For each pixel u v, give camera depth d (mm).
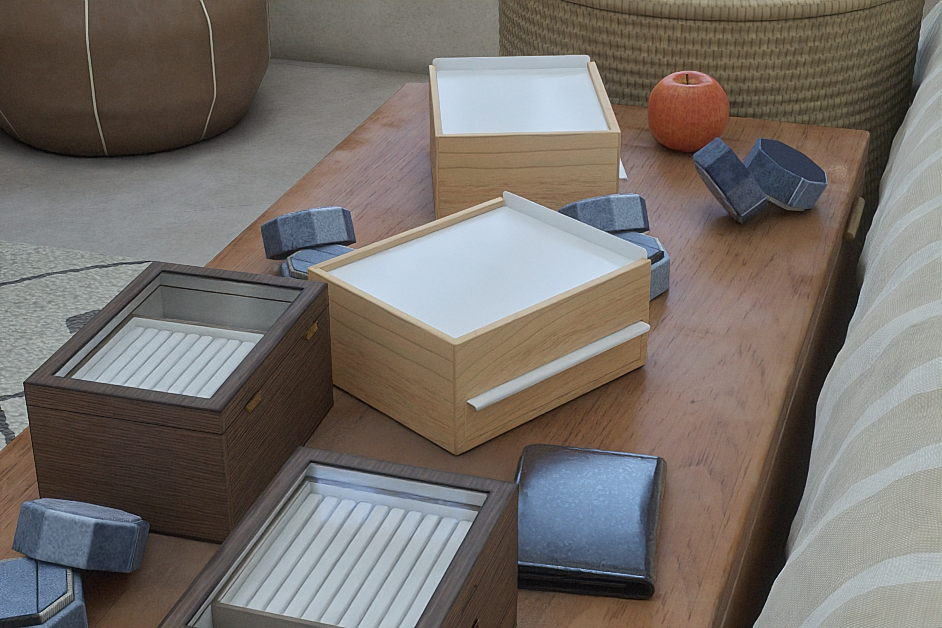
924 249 983
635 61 1407
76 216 2306
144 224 2281
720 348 1006
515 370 903
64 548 758
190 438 798
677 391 960
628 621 768
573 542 798
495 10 2753
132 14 2372
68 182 2417
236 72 2498
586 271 952
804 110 1419
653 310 1052
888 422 811
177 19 2398
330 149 2531
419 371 894
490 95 1221
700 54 1386
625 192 1225
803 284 1085
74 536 758
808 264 1112
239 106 2562
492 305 913
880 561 696
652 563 789
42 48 2376
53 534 758
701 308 1055
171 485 815
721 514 847
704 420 930
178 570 805
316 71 2860
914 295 930
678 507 852
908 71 1499
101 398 803
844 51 1408
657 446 906
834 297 1216
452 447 894
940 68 1341
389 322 901
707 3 1367
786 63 1393
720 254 1127
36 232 2258
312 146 2543
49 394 811
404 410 917
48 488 838
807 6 1371
